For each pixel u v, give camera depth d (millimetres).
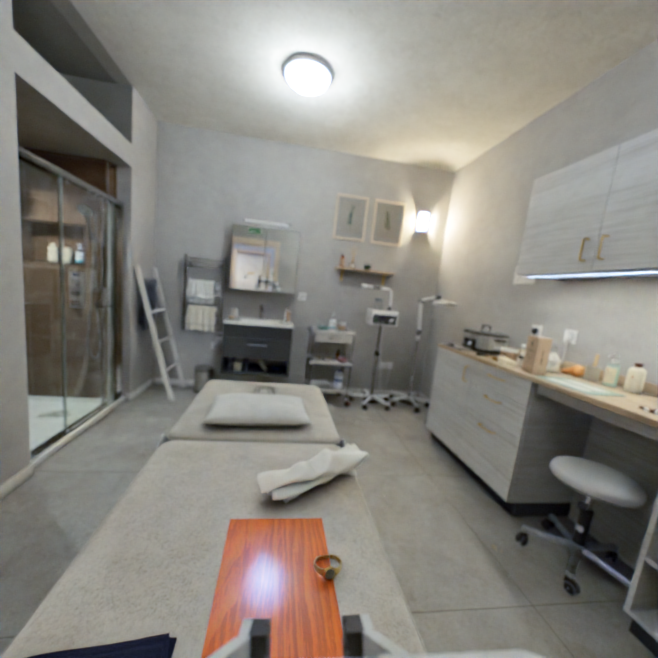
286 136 3046
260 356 3061
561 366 1974
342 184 3322
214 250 3255
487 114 2380
